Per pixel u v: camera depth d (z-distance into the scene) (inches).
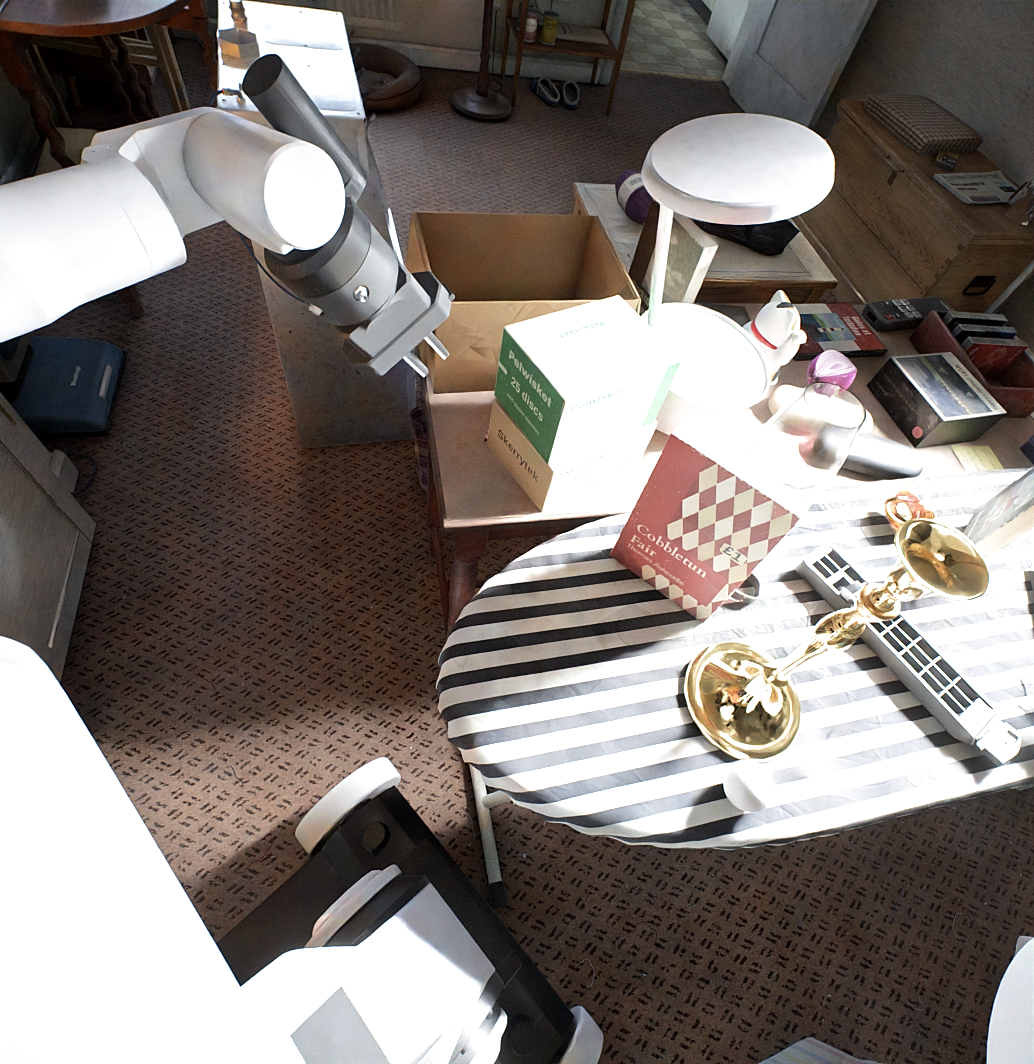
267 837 44.78
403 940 20.32
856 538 29.21
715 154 23.56
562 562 25.83
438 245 34.25
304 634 53.74
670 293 34.32
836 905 48.30
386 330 22.27
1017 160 87.93
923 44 100.80
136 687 49.12
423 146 105.10
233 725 48.67
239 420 65.80
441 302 22.77
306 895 37.70
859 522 29.81
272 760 47.70
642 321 27.53
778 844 21.72
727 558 21.87
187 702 49.09
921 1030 44.70
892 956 46.98
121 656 50.27
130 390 65.75
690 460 20.07
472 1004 20.71
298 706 50.27
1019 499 27.02
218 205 16.81
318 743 48.92
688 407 30.32
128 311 72.24
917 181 82.23
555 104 121.62
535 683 22.72
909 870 50.67
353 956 17.55
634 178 45.08
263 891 42.95
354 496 62.66
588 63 128.63
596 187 48.83
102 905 2.17
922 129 86.00
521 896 45.23
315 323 52.50
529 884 45.74
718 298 46.55
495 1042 21.22
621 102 128.42
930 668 25.03
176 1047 2.00
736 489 19.60
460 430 32.08
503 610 24.13
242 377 69.28
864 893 49.12
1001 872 51.82
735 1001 43.76
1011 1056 7.06
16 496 42.78
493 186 101.32
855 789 22.33
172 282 76.22
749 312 42.39
